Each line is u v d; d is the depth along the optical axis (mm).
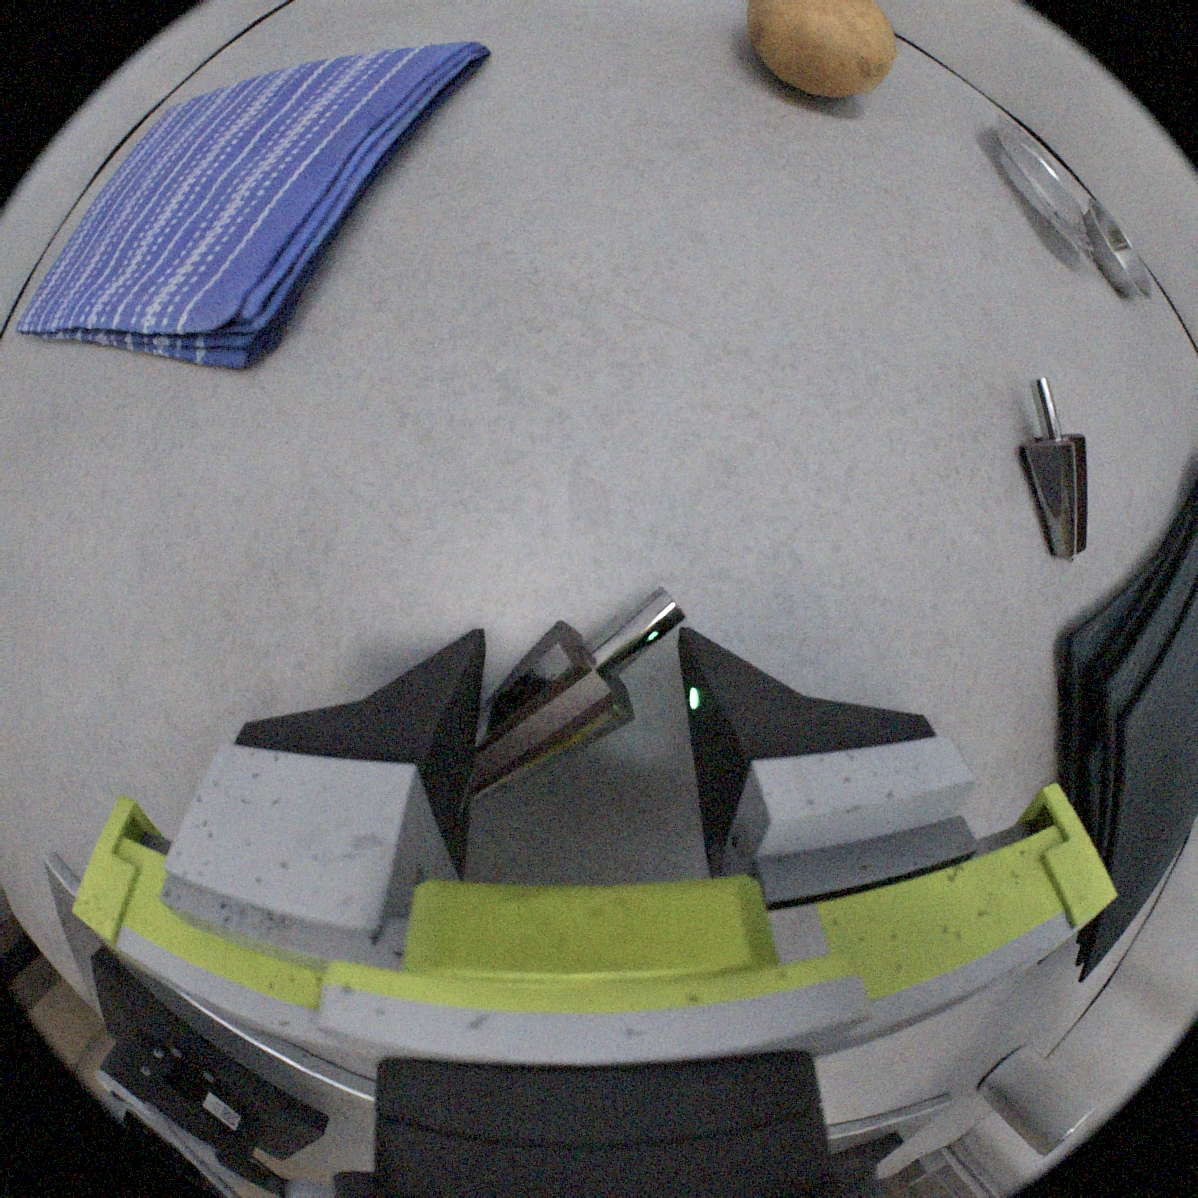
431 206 131
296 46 112
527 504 138
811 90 129
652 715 143
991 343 154
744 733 83
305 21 108
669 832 145
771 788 70
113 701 123
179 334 112
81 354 114
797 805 67
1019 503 156
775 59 117
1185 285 151
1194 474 184
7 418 104
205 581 128
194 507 127
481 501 137
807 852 71
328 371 131
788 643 147
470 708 113
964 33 103
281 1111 103
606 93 135
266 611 131
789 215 144
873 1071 163
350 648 134
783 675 147
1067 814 66
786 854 71
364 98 113
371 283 131
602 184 137
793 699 94
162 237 107
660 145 138
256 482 129
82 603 120
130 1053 67
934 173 151
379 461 133
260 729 77
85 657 121
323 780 67
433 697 94
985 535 154
